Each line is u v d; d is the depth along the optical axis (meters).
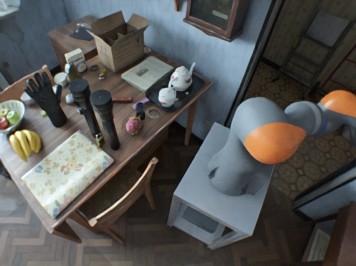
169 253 1.397
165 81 1.314
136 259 1.363
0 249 1.324
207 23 0.966
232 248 1.426
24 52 2.014
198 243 1.445
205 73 1.373
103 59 1.349
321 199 1.304
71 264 1.310
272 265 1.353
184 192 0.905
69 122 1.105
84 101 0.819
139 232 1.477
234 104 1.366
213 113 1.568
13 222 1.439
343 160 1.895
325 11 1.911
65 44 1.496
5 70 1.956
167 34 1.375
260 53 1.085
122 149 1.024
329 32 1.873
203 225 1.293
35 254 1.325
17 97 1.189
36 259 1.307
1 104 1.061
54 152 0.989
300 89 2.491
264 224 1.531
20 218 1.461
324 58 2.184
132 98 1.192
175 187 1.696
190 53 1.349
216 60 1.243
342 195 1.161
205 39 1.198
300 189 1.707
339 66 1.968
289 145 0.577
